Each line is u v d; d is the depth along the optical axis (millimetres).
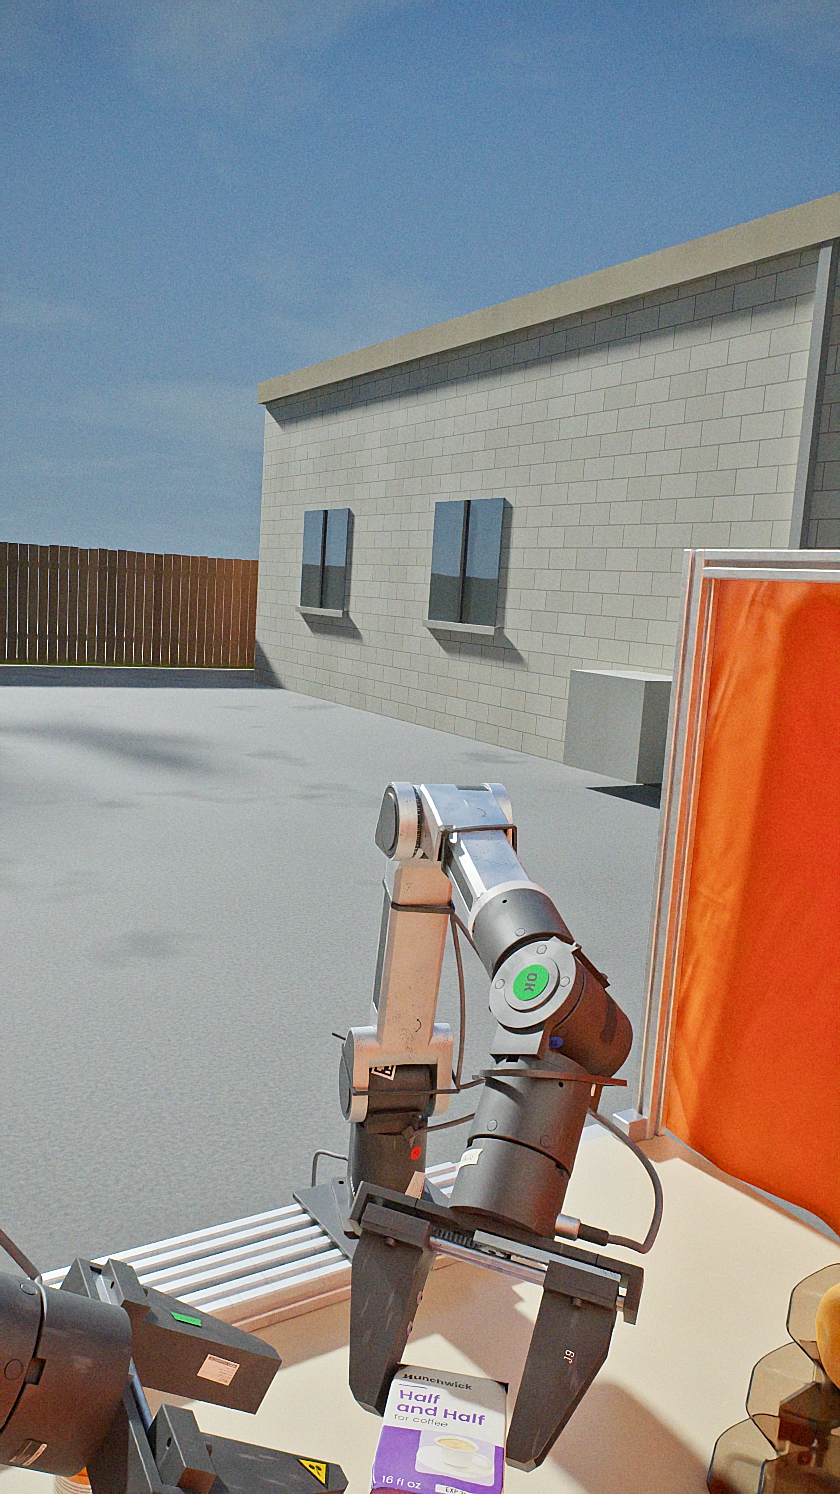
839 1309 658
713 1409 834
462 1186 559
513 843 801
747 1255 1037
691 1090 1237
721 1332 924
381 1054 956
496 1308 936
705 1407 836
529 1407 497
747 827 1164
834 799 1072
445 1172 1099
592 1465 773
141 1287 472
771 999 1135
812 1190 1116
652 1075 1236
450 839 776
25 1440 378
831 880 1079
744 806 1168
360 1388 512
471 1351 881
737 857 1177
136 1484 360
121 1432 383
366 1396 509
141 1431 380
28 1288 401
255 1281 904
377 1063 958
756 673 1153
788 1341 918
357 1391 511
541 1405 497
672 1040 1244
